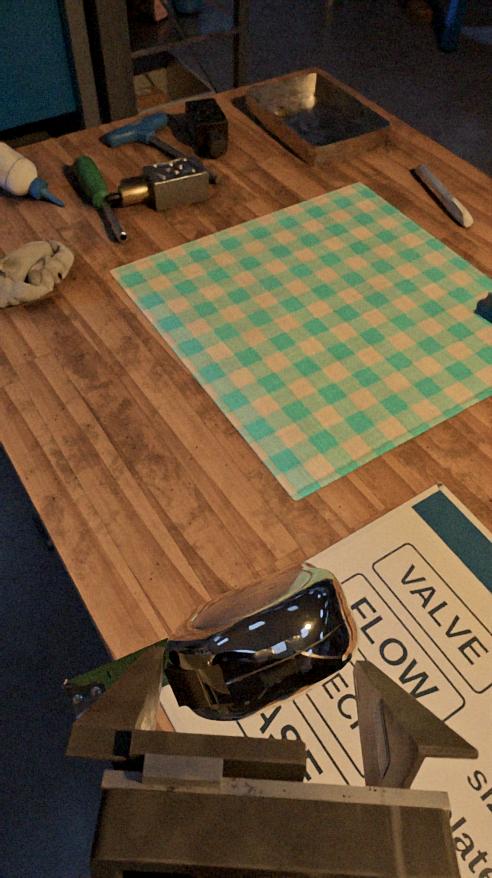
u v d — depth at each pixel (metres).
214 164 0.931
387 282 0.773
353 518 0.574
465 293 0.763
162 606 0.521
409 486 0.596
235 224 0.842
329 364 0.688
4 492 1.604
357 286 0.768
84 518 0.570
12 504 1.583
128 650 0.499
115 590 0.529
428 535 0.562
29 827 1.169
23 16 1.727
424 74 3.072
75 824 1.173
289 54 3.184
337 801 0.186
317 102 1.047
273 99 1.046
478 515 0.578
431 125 2.771
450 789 0.442
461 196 0.890
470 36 3.352
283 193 0.888
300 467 0.606
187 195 0.857
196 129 0.927
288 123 1.003
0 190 0.882
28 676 1.332
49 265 0.735
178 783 0.185
